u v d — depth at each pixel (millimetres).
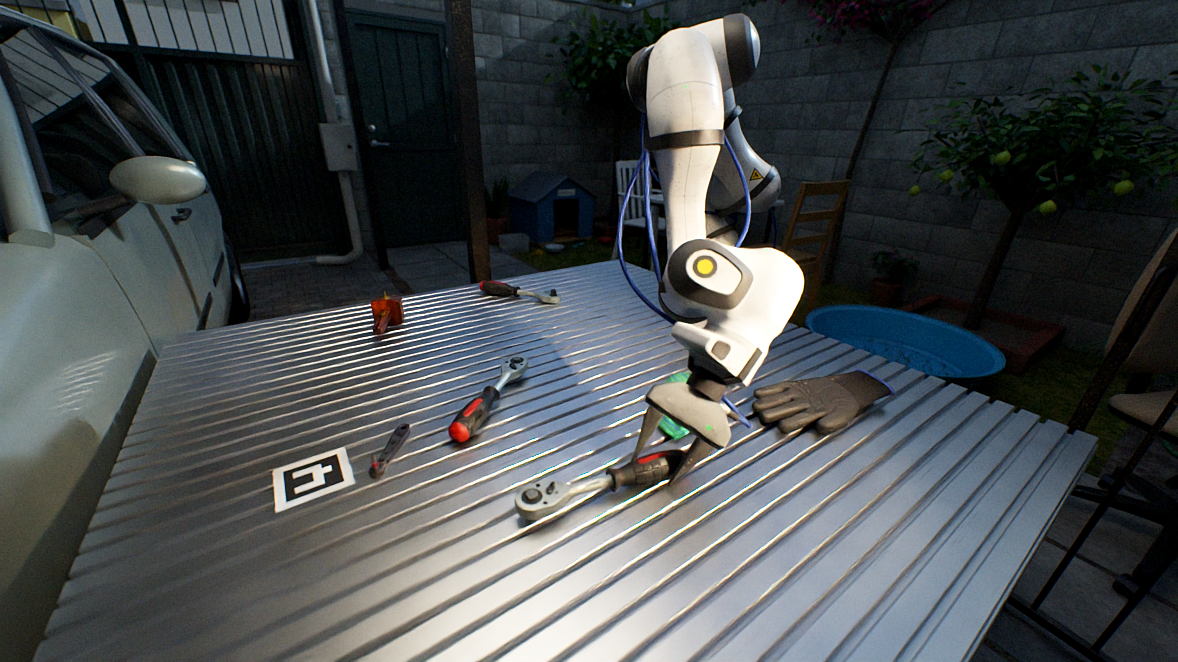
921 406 792
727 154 895
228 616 434
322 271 3782
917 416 763
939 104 2924
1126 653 1078
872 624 447
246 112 3476
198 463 623
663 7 4625
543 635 420
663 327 1094
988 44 2671
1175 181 2221
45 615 543
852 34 3252
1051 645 1091
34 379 604
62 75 1417
